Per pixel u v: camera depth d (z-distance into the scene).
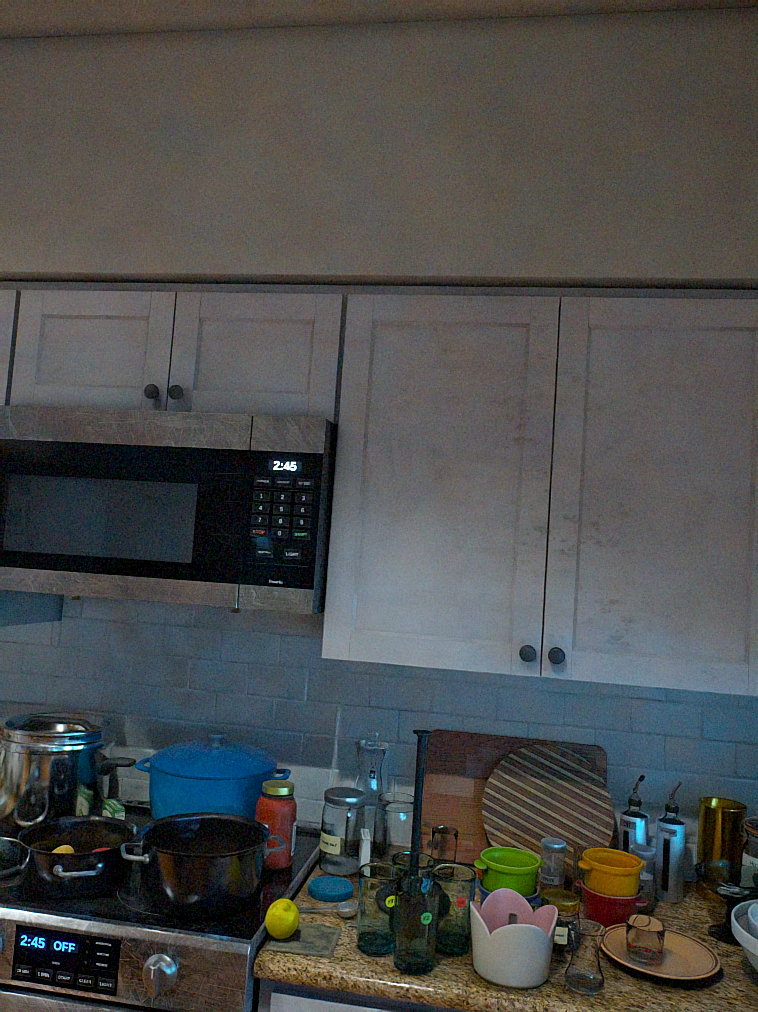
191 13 1.784
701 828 1.769
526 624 1.639
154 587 1.690
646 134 1.660
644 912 1.649
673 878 1.711
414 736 1.968
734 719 1.858
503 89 1.715
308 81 1.786
